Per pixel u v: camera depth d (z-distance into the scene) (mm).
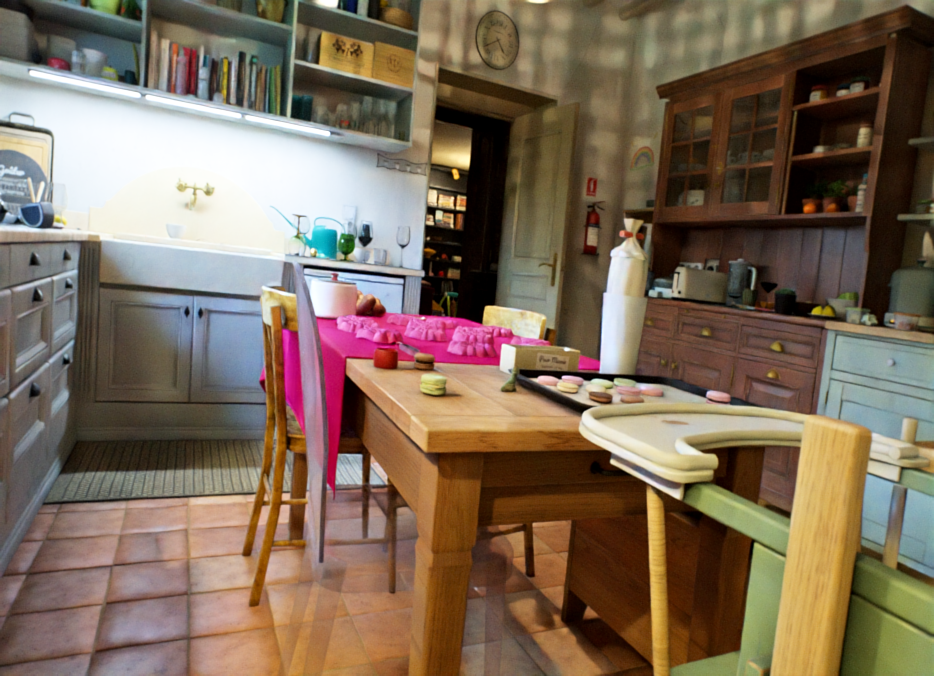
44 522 2139
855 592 444
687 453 634
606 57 4793
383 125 4087
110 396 3017
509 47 4400
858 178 3161
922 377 2362
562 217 4299
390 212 4174
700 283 3714
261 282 3245
